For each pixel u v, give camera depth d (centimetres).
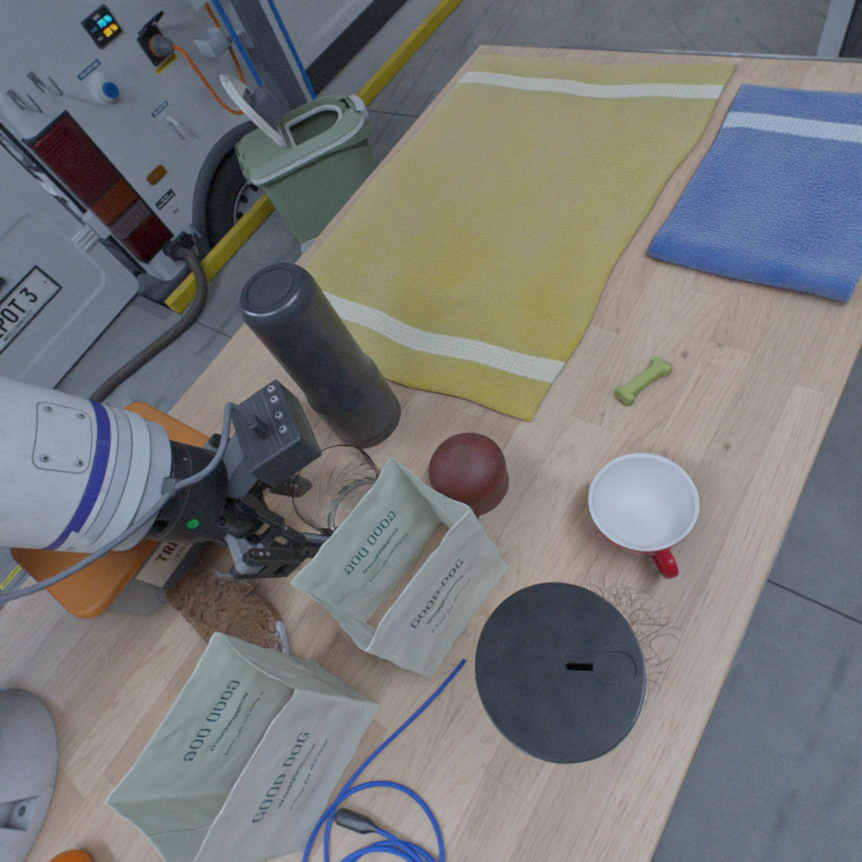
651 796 41.6
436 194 82.0
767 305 58.9
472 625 51.1
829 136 65.2
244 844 38.5
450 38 274.7
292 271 47.8
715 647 45.1
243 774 35.9
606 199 72.2
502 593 51.8
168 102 218.2
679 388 57.0
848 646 113.5
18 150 245.0
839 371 53.4
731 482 51.1
